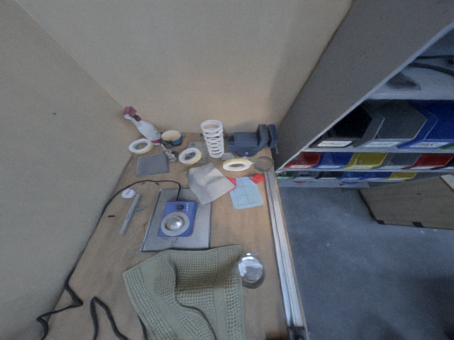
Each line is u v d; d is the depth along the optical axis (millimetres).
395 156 719
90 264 403
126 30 342
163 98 547
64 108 387
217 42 364
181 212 434
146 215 482
